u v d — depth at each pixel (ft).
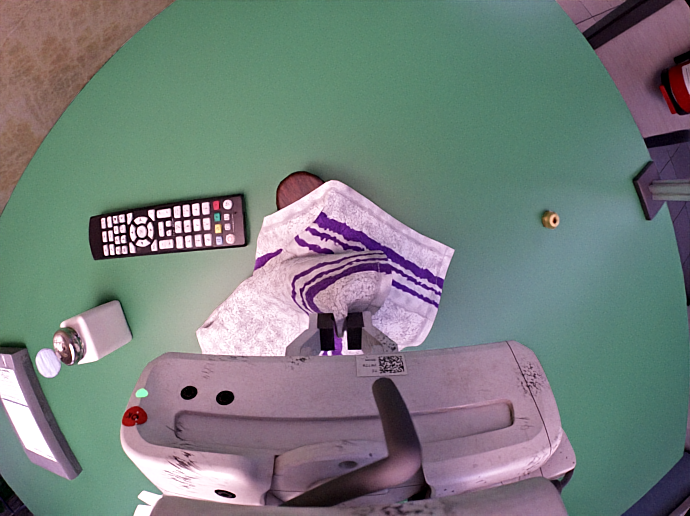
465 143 0.985
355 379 0.466
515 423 0.365
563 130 0.951
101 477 1.298
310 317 0.648
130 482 1.274
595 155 0.951
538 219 1.001
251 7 0.952
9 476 1.534
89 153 1.051
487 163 0.989
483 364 0.471
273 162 1.025
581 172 0.966
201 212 1.006
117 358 1.156
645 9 1.378
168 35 0.976
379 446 0.325
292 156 1.020
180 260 1.083
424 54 0.951
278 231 0.935
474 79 0.952
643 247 0.978
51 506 1.492
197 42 0.978
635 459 1.120
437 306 0.979
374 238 0.928
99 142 1.044
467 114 0.971
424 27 0.935
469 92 0.960
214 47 0.979
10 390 1.118
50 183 1.078
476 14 0.911
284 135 1.013
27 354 1.198
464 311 1.054
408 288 0.937
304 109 0.999
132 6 0.821
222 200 1.003
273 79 0.989
